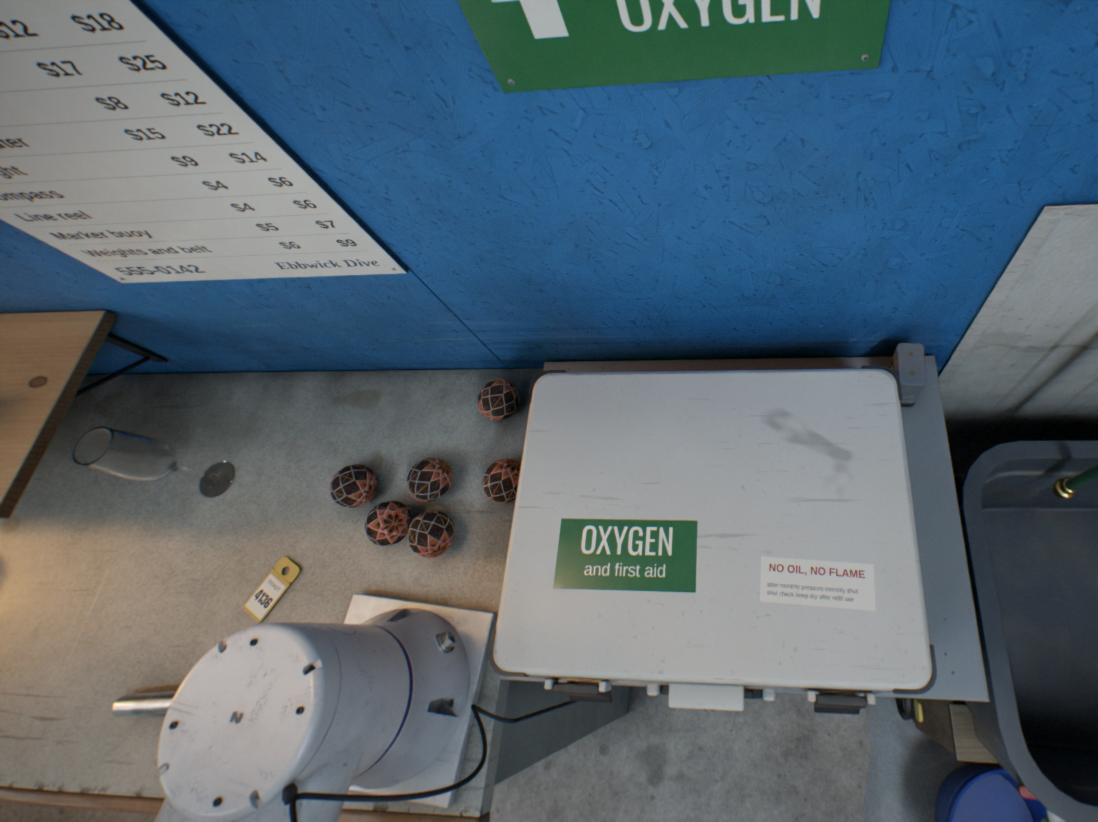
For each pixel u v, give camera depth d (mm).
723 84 506
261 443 1059
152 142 579
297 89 524
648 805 1503
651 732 1571
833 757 1505
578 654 669
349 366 1095
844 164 587
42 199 665
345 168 614
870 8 436
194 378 1136
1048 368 997
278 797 575
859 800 1462
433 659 798
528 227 696
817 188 620
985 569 949
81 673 919
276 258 760
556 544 725
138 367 1132
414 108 540
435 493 940
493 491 918
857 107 523
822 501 714
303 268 779
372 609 896
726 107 528
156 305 901
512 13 449
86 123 559
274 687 603
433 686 780
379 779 753
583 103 529
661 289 813
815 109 527
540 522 739
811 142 563
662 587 690
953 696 756
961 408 1180
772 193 629
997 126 537
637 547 713
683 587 688
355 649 676
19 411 848
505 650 679
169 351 1058
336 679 623
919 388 857
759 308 851
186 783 574
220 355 1068
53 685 916
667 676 651
